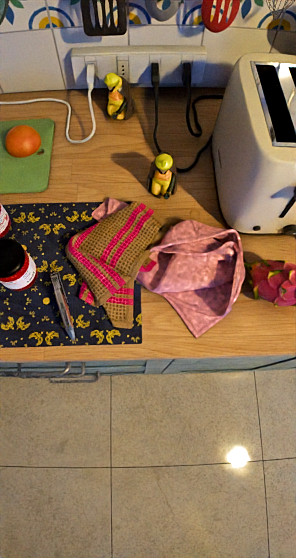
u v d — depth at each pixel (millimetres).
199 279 532
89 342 532
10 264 490
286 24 572
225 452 1238
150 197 625
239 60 494
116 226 574
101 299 536
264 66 492
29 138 630
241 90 473
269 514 1159
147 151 662
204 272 538
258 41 613
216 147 610
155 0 478
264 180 454
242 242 594
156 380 1329
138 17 568
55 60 649
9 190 620
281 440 1251
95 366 912
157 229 574
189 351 529
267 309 553
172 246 552
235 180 513
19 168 638
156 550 1120
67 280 567
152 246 568
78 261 547
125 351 528
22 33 585
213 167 640
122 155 658
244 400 1304
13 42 602
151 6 491
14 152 637
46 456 1229
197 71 653
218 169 601
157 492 1190
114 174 643
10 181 627
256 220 541
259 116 450
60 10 547
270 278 500
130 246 557
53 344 530
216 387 1321
